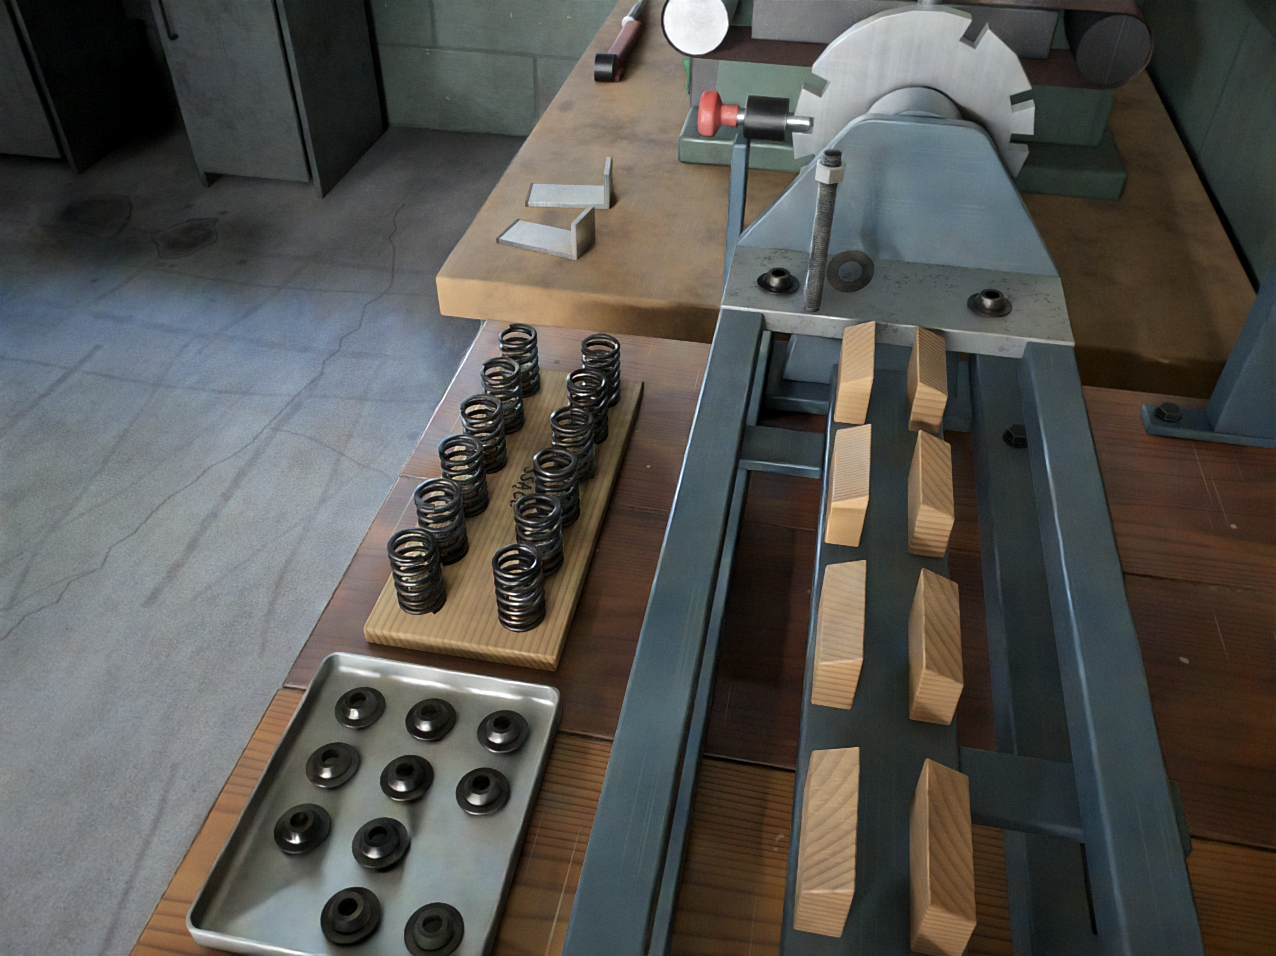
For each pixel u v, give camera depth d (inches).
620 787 14.24
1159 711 20.96
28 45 108.61
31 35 108.27
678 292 35.24
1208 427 27.44
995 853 18.61
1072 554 17.69
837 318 23.12
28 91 111.31
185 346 92.24
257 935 17.27
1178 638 22.40
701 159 42.55
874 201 24.20
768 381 28.57
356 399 86.56
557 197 40.06
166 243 106.21
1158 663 21.88
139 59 125.48
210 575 71.35
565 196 40.13
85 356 90.96
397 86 125.64
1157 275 36.34
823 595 16.84
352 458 80.83
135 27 124.02
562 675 21.52
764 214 24.97
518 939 17.38
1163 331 33.65
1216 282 36.01
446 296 36.35
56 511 76.05
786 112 25.40
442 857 18.34
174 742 61.21
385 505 25.38
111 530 74.60
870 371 21.02
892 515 19.62
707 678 20.01
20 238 106.76
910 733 15.94
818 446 21.40
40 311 96.37
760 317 23.24
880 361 27.67
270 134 109.21
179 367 89.82
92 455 80.86
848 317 23.11
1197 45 47.26
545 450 23.60
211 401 86.20
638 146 44.14
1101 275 36.31
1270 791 19.60
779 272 24.10
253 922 17.43
